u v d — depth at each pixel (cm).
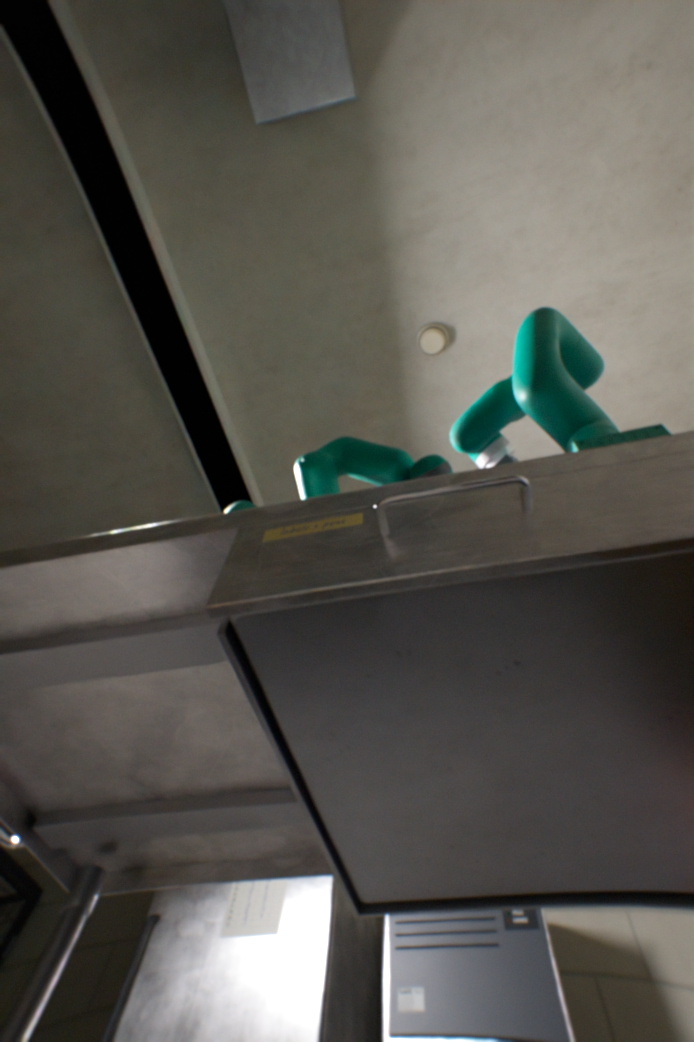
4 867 293.9
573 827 71.4
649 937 245.3
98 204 201.6
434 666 57.8
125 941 289.5
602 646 55.3
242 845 109.3
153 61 186.4
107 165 195.3
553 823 71.1
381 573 52.4
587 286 215.0
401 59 182.6
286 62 162.5
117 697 88.5
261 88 165.8
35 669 82.0
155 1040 188.1
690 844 71.8
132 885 112.9
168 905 216.0
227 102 190.4
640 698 58.8
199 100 190.5
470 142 193.0
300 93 165.9
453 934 200.6
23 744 95.8
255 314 225.7
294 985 187.1
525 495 54.2
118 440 257.7
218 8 179.5
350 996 209.5
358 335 228.0
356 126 192.1
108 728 92.6
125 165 195.4
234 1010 186.7
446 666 57.7
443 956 196.4
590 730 61.7
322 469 111.3
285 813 98.1
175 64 186.4
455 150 194.4
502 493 59.0
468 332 225.6
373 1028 231.7
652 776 65.4
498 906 81.3
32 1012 96.5
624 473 57.2
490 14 176.9
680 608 52.4
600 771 65.3
